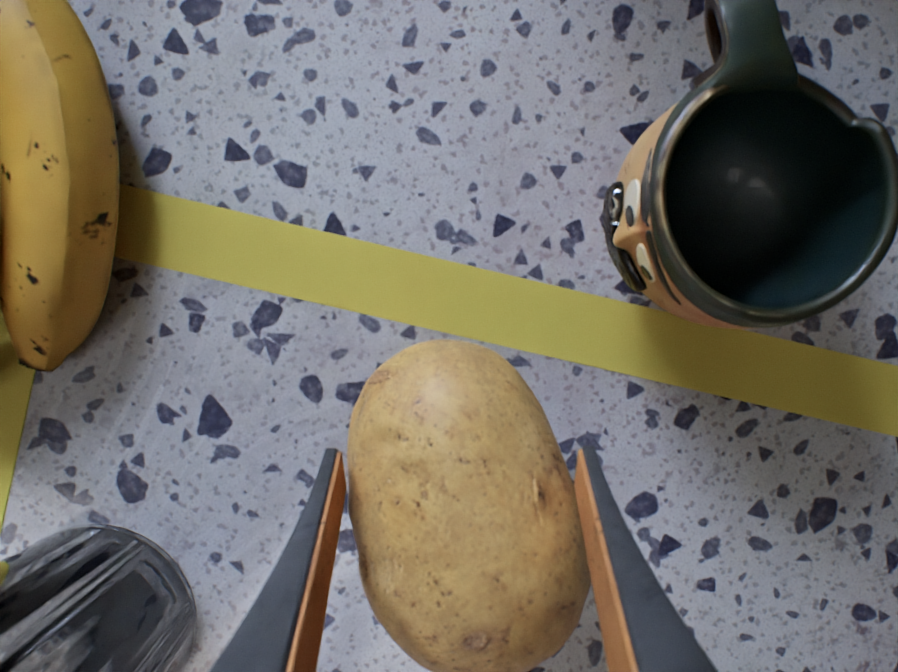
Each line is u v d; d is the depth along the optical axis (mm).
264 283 247
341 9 244
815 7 249
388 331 249
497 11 246
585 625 255
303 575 156
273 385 249
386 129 246
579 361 251
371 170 247
